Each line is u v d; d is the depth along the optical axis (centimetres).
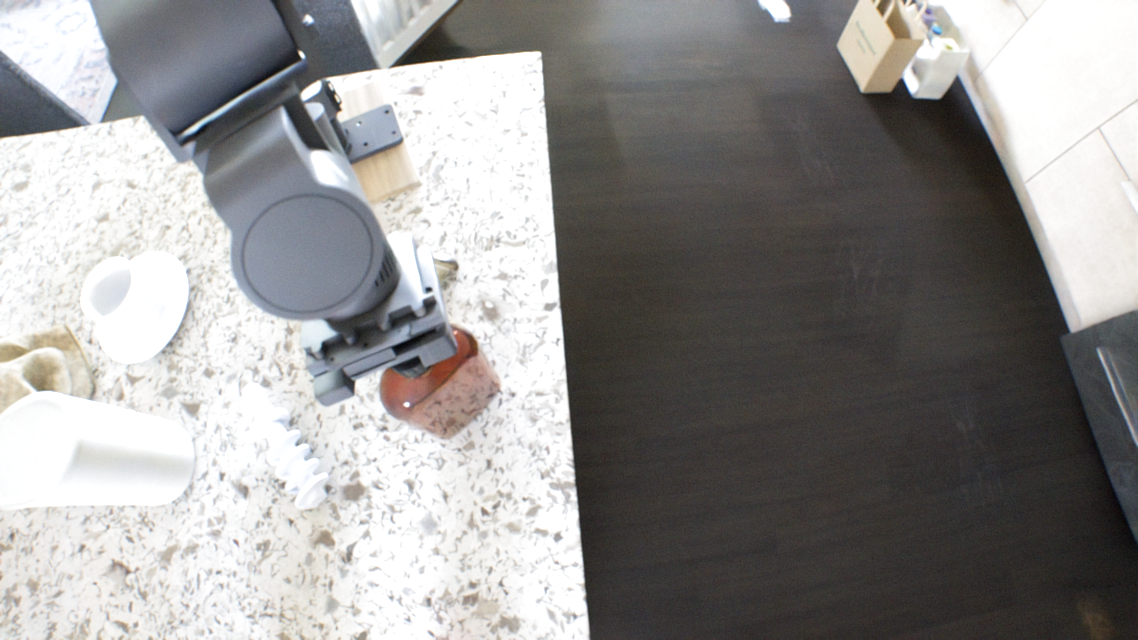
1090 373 136.3
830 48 198.4
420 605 48.5
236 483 52.4
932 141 182.0
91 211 65.7
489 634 47.6
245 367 57.4
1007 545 129.0
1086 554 127.2
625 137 179.4
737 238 165.5
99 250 63.2
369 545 50.6
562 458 54.3
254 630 46.6
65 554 48.5
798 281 160.3
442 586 49.3
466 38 197.6
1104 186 131.8
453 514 52.1
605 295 158.4
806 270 161.6
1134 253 124.9
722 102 185.8
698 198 170.7
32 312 59.6
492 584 49.5
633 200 170.2
